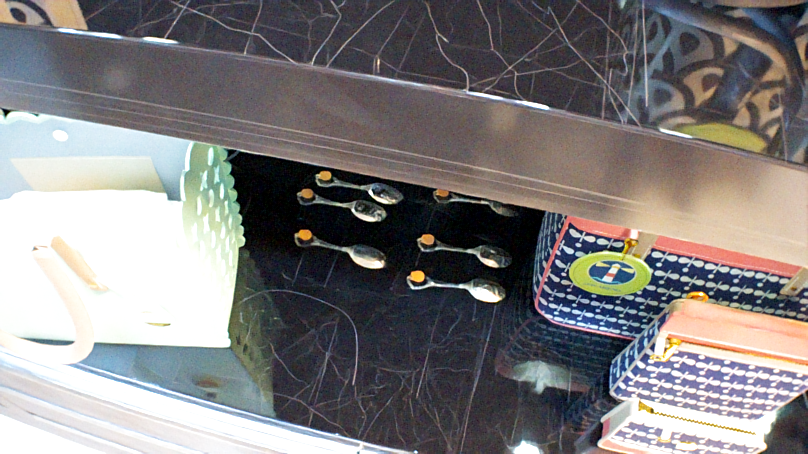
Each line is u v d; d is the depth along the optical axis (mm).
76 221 566
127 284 495
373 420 614
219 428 693
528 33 197
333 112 201
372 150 213
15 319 580
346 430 608
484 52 191
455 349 658
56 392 768
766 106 184
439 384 637
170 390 623
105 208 575
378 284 698
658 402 607
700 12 209
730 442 519
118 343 647
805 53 201
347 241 727
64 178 599
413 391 632
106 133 539
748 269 518
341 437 609
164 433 798
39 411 1039
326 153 221
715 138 175
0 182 601
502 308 686
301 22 196
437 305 686
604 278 561
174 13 198
